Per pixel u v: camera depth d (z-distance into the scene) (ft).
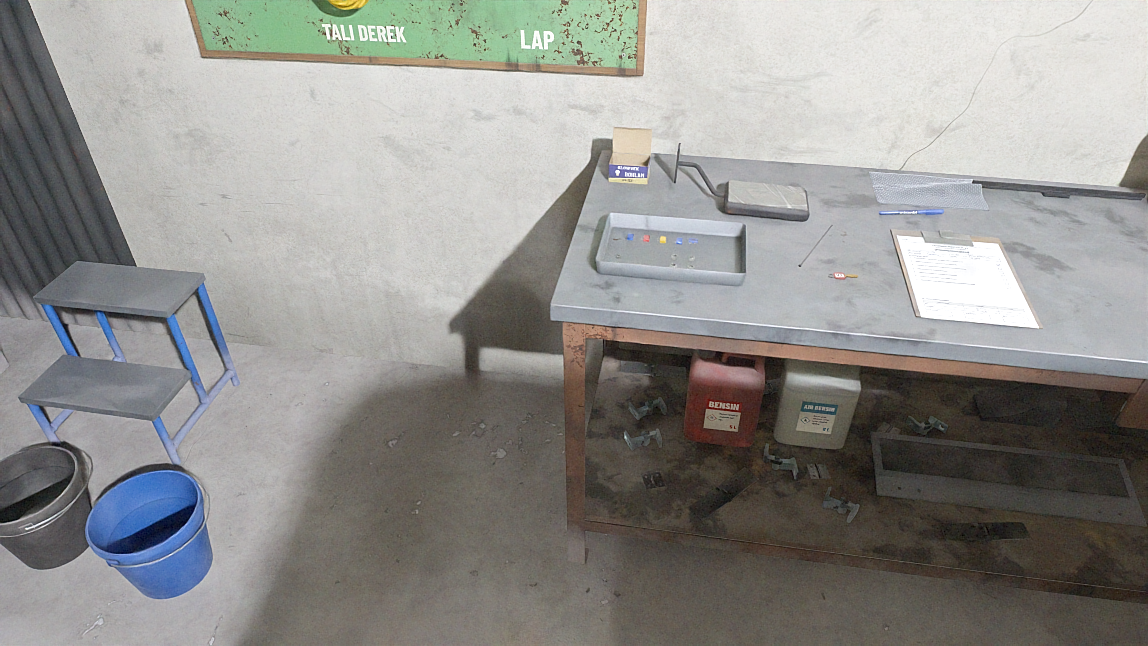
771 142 6.404
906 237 5.419
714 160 6.445
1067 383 4.607
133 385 7.397
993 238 5.401
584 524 6.257
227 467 7.509
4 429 7.950
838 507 6.159
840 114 6.157
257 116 7.123
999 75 5.755
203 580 6.496
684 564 6.576
